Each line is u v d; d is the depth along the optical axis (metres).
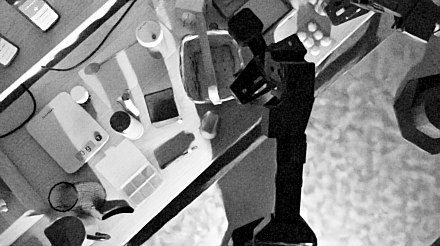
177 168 1.192
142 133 1.209
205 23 1.084
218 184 1.180
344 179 1.164
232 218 1.164
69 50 1.291
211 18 1.254
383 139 1.175
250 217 1.162
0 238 1.072
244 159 1.187
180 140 1.204
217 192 1.177
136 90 1.233
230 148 1.975
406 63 1.204
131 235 1.172
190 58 1.191
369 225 1.143
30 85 1.287
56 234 1.127
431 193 1.147
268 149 1.188
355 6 0.838
